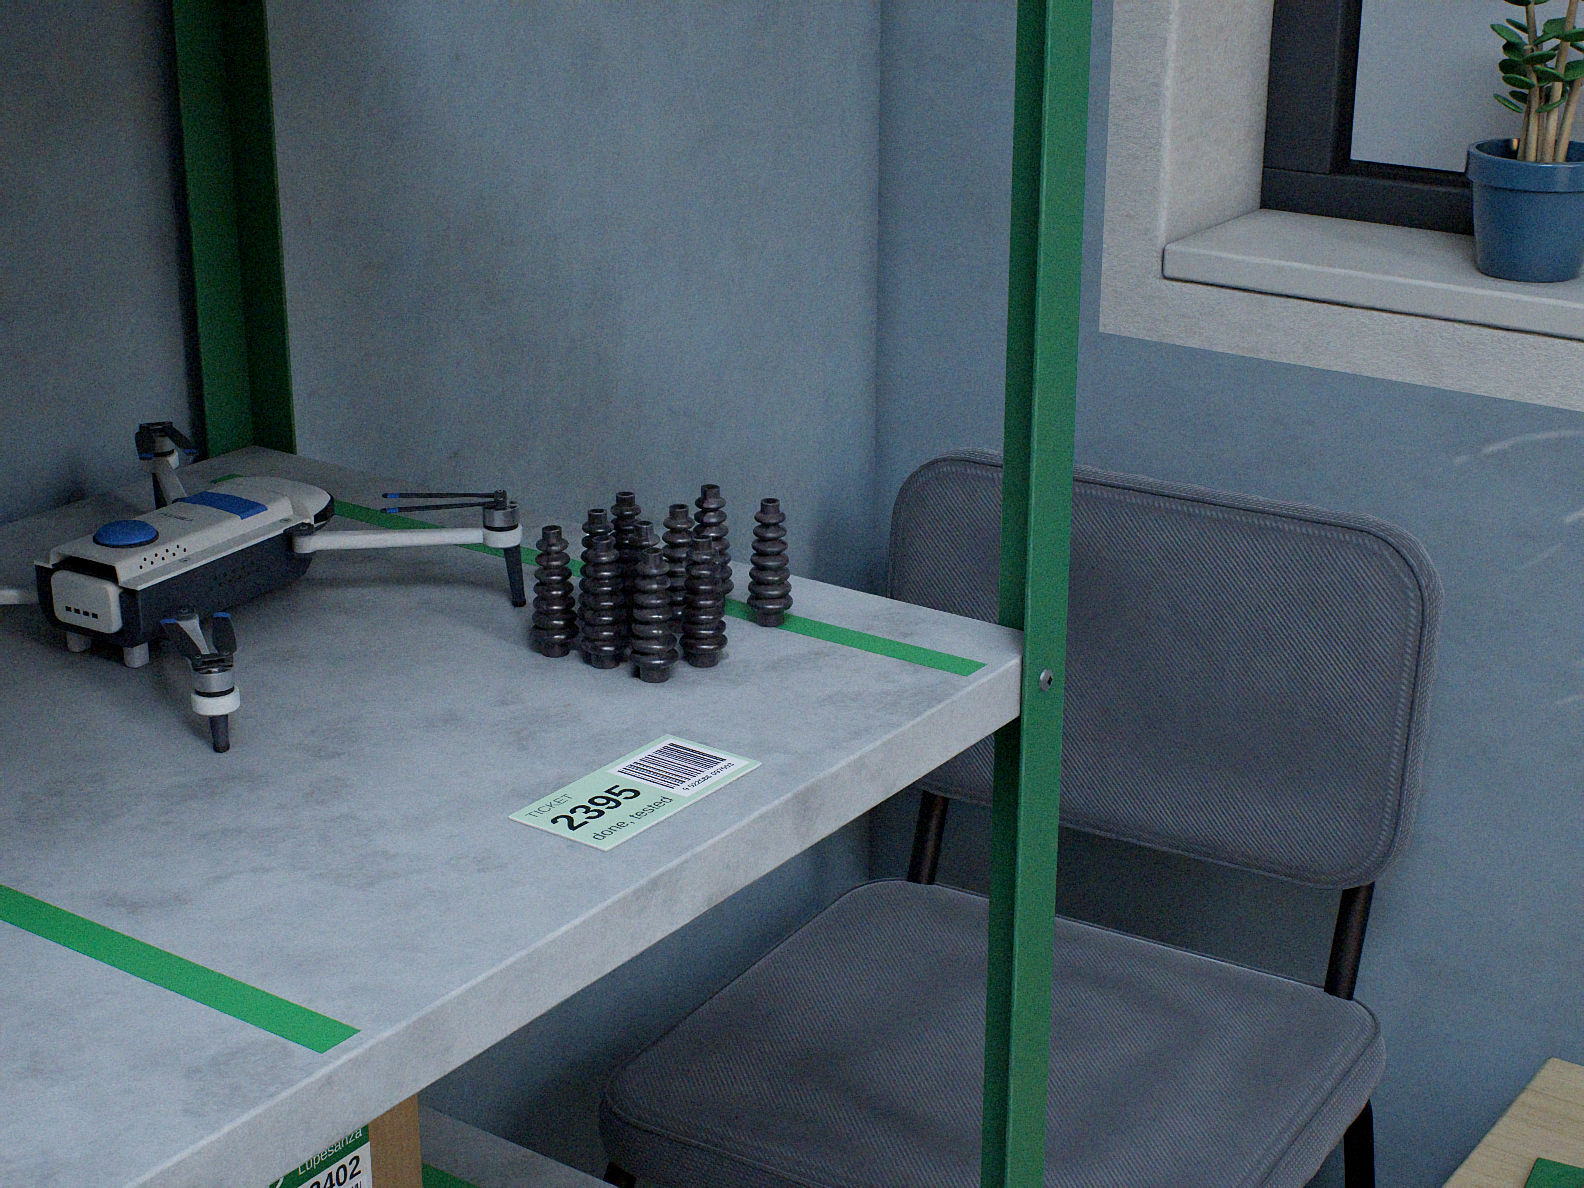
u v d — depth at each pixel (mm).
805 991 1819
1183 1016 1789
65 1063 823
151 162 1392
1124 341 1903
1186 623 1799
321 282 1517
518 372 1681
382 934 906
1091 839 2050
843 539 2054
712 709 1100
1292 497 1858
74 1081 813
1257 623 1771
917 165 1965
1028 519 1133
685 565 1173
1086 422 1942
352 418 1561
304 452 1533
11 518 1363
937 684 1127
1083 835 2053
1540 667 1783
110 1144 778
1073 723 1859
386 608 1215
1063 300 1114
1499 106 1873
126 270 1393
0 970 881
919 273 1992
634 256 1758
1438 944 1892
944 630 1189
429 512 1351
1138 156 1853
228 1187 793
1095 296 1906
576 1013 1882
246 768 1041
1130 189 1864
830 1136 1639
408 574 1260
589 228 1712
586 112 1685
